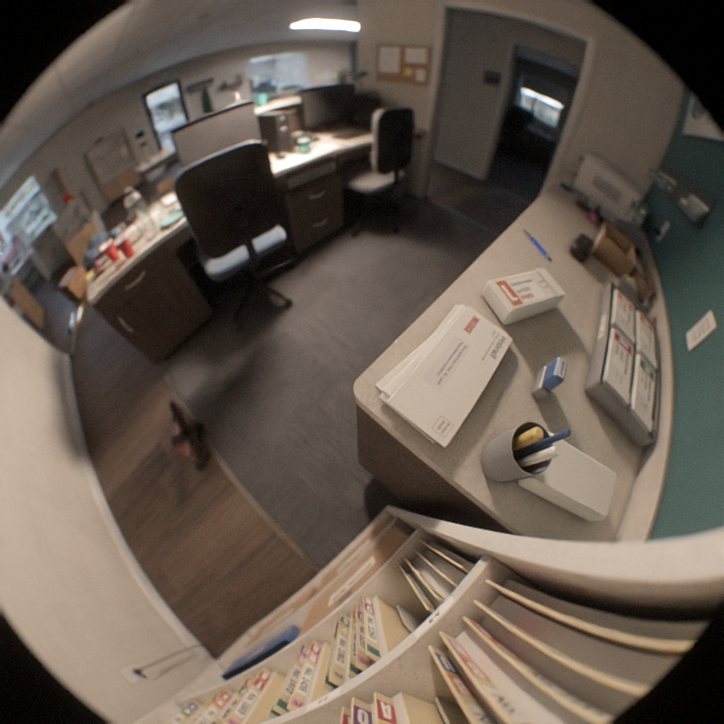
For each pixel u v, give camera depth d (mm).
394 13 699
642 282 505
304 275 1756
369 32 971
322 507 1109
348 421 1299
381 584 394
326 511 1101
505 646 99
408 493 728
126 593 614
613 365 368
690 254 305
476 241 1986
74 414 1188
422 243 1934
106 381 1378
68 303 1830
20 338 782
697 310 267
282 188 1281
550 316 479
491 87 1563
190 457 1092
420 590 281
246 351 1480
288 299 1547
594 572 65
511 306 426
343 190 2364
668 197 442
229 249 1074
